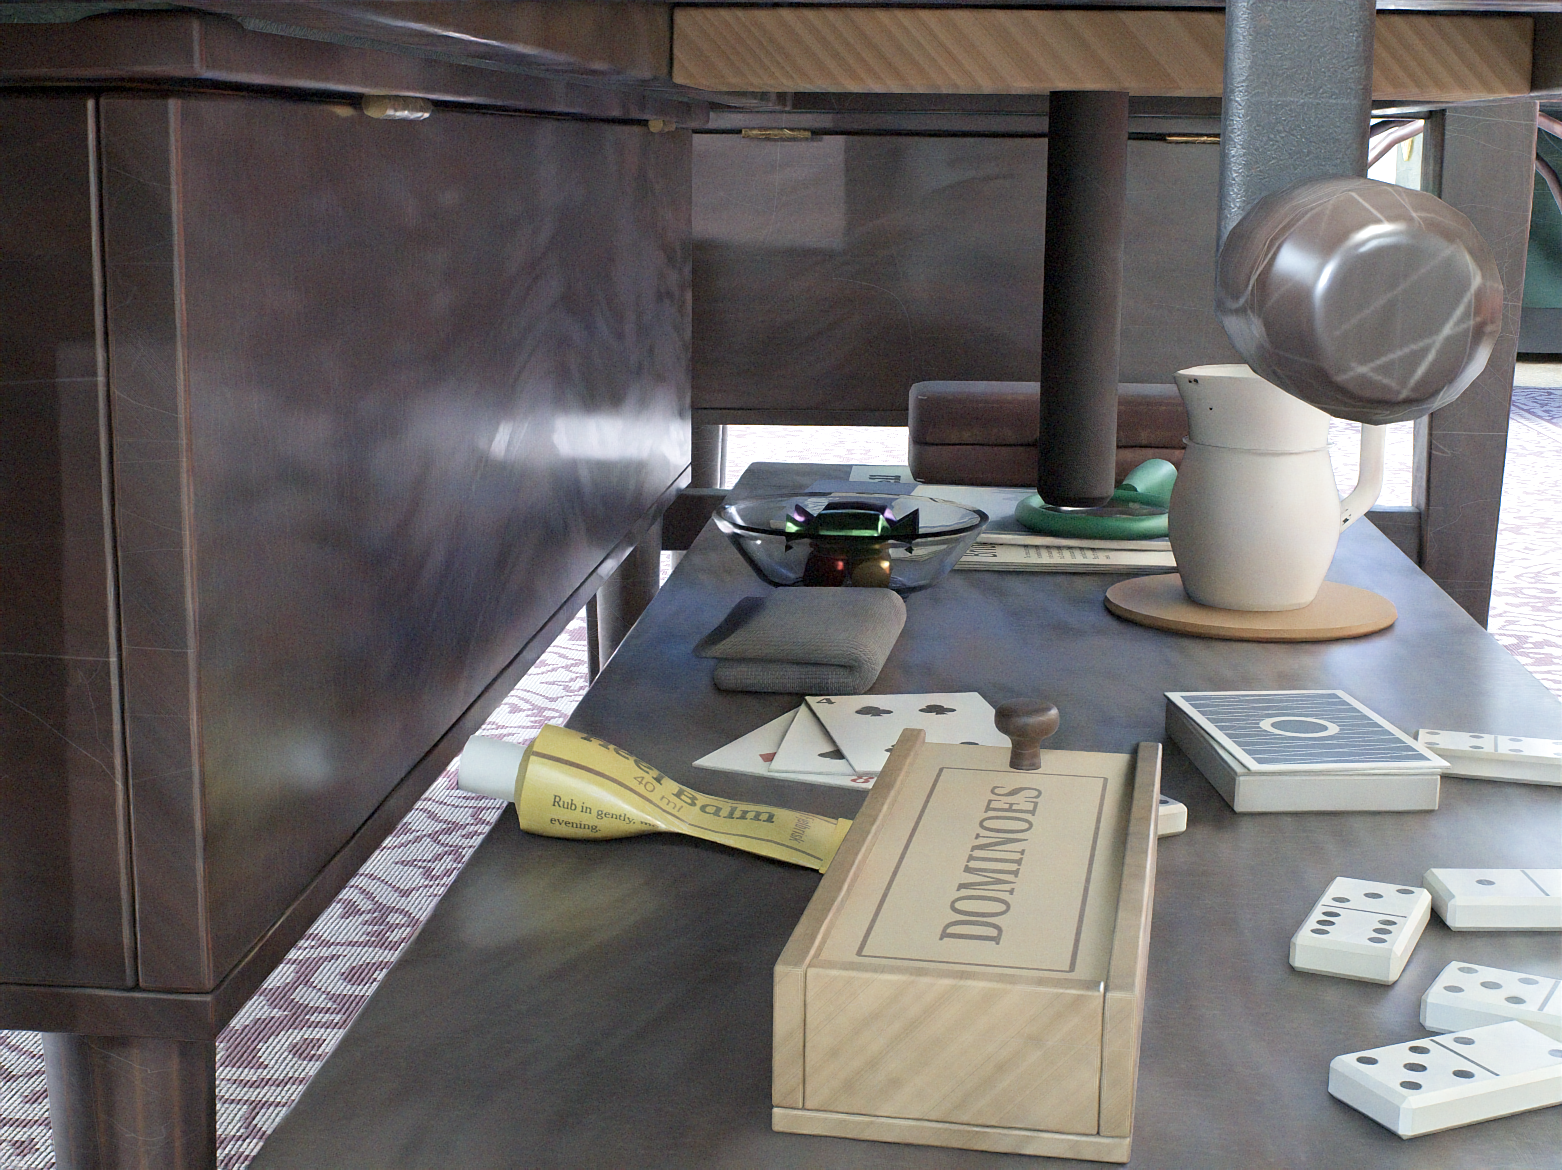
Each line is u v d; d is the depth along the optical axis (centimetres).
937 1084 40.3
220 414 44.0
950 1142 40.5
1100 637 83.5
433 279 61.3
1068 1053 39.7
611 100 85.5
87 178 41.5
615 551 94.9
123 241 41.6
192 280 42.2
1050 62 72.2
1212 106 121.7
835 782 63.6
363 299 54.2
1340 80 26.8
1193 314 143.6
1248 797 61.2
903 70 72.7
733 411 144.8
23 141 41.4
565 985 48.3
